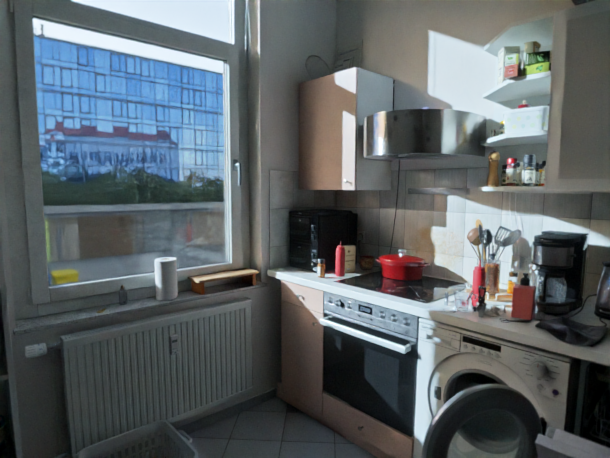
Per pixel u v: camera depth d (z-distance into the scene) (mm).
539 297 1579
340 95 2378
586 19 1450
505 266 2086
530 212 1976
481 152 2093
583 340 1331
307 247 2516
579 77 1483
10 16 1703
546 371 1396
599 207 1759
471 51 2139
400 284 2183
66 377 1764
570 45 1495
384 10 2530
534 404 1461
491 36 2055
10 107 1735
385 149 2006
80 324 1888
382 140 2014
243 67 2505
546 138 1711
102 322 1954
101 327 1903
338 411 2227
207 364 2238
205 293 2306
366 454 2142
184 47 2220
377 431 2025
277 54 2519
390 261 2295
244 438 2281
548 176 1588
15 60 1731
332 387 2249
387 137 1992
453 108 2240
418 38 2368
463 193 2213
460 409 1323
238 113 2488
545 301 1632
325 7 2755
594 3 1427
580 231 1821
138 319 2073
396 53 2489
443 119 1917
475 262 2205
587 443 1051
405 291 2033
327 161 2497
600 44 1425
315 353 2336
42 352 1698
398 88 2498
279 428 2379
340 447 2202
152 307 2070
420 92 2386
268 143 2531
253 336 2580
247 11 2491
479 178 2155
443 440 1320
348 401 2163
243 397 2567
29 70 1753
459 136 1955
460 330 1645
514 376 1509
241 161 2555
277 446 2210
